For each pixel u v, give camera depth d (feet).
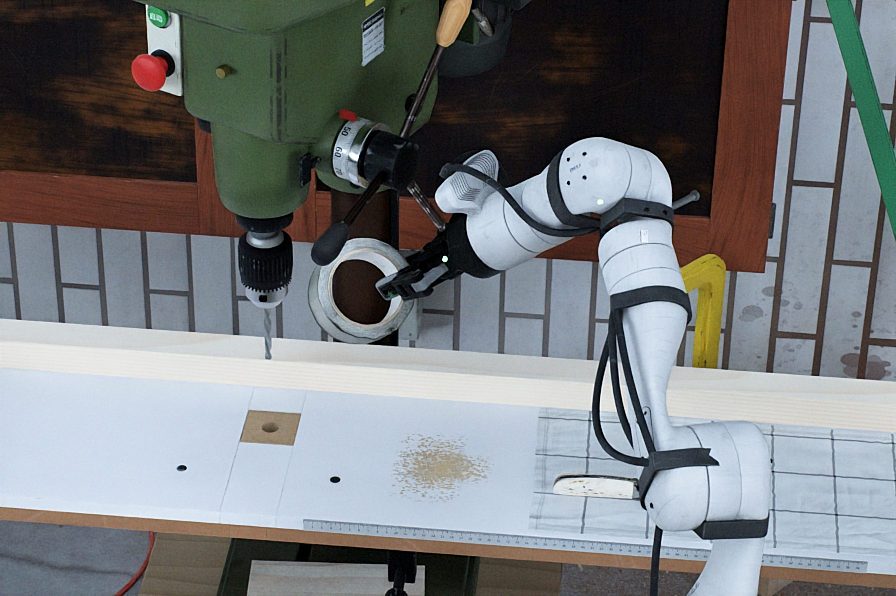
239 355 9.412
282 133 8.289
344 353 9.433
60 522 8.938
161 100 10.372
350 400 9.398
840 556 8.689
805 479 9.038
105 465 9.048
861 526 8.822
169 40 8.344
